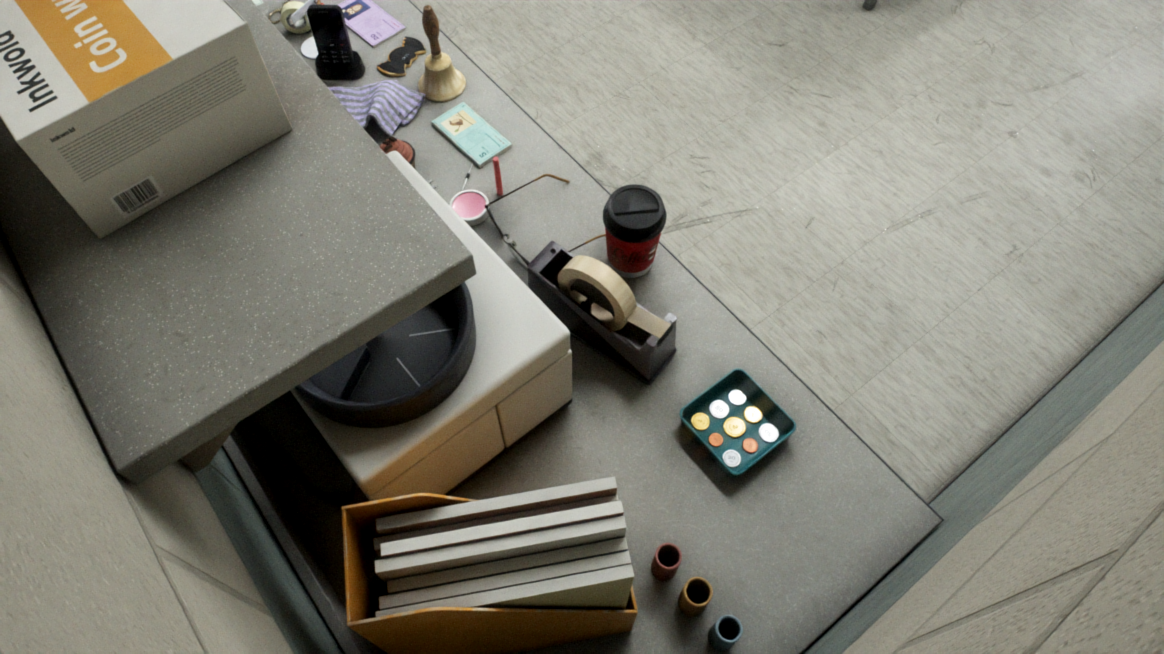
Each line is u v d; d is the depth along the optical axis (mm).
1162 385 490
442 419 823
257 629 554
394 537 694
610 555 691
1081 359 1970
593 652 889
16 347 440
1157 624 174
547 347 866
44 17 522
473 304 892
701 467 998
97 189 524
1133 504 288
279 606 671
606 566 686
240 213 562
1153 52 2681
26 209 567
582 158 2449
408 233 551
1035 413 1539
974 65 2648
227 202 567
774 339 2121
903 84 2603
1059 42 2706
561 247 1059
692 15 2783
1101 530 293
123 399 489
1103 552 264
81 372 499
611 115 2540
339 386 809
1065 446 631
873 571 931
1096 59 2663
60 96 484
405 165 997
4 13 525
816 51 2685
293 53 646
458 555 668
